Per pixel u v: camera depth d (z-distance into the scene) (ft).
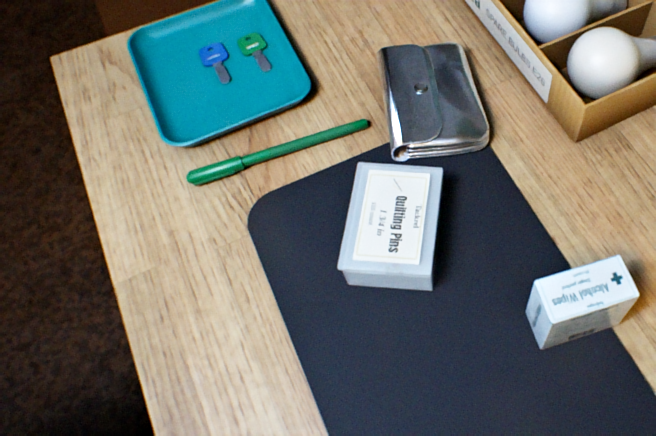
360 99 1.706
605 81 1.557
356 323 1.364
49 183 4.904
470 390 1.293
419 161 1.587
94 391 4.084
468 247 1.463
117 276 1.428
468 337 1.351
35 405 4.033
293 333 1.351
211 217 1.510
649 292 1.424
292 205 1.516
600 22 1.669
